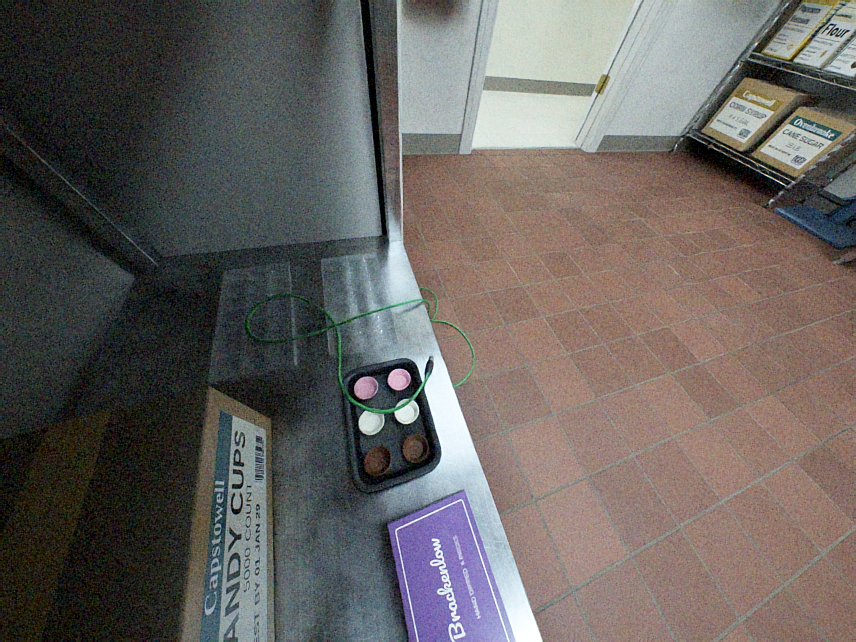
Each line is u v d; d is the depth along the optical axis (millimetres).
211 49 389
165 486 231
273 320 520
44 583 191
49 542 203
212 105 436
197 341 476
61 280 436
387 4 363
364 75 464
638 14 1362
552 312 891
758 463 670
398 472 384
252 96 442
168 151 466
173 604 192
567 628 458
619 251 1152
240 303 534
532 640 310
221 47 390
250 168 524
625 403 724
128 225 507
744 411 755
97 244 510
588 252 1120
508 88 2464
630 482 608
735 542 563
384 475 384
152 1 342
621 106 1628
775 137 1575
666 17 1303
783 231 1457
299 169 552
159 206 529
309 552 332
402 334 537
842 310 1094
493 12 1100
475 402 675
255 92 439
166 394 419
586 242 1162
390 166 542
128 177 478
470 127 1440
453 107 1350
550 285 969
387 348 514
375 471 384
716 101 1812
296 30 399
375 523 356
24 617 181
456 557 319
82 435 245
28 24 329
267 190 566
